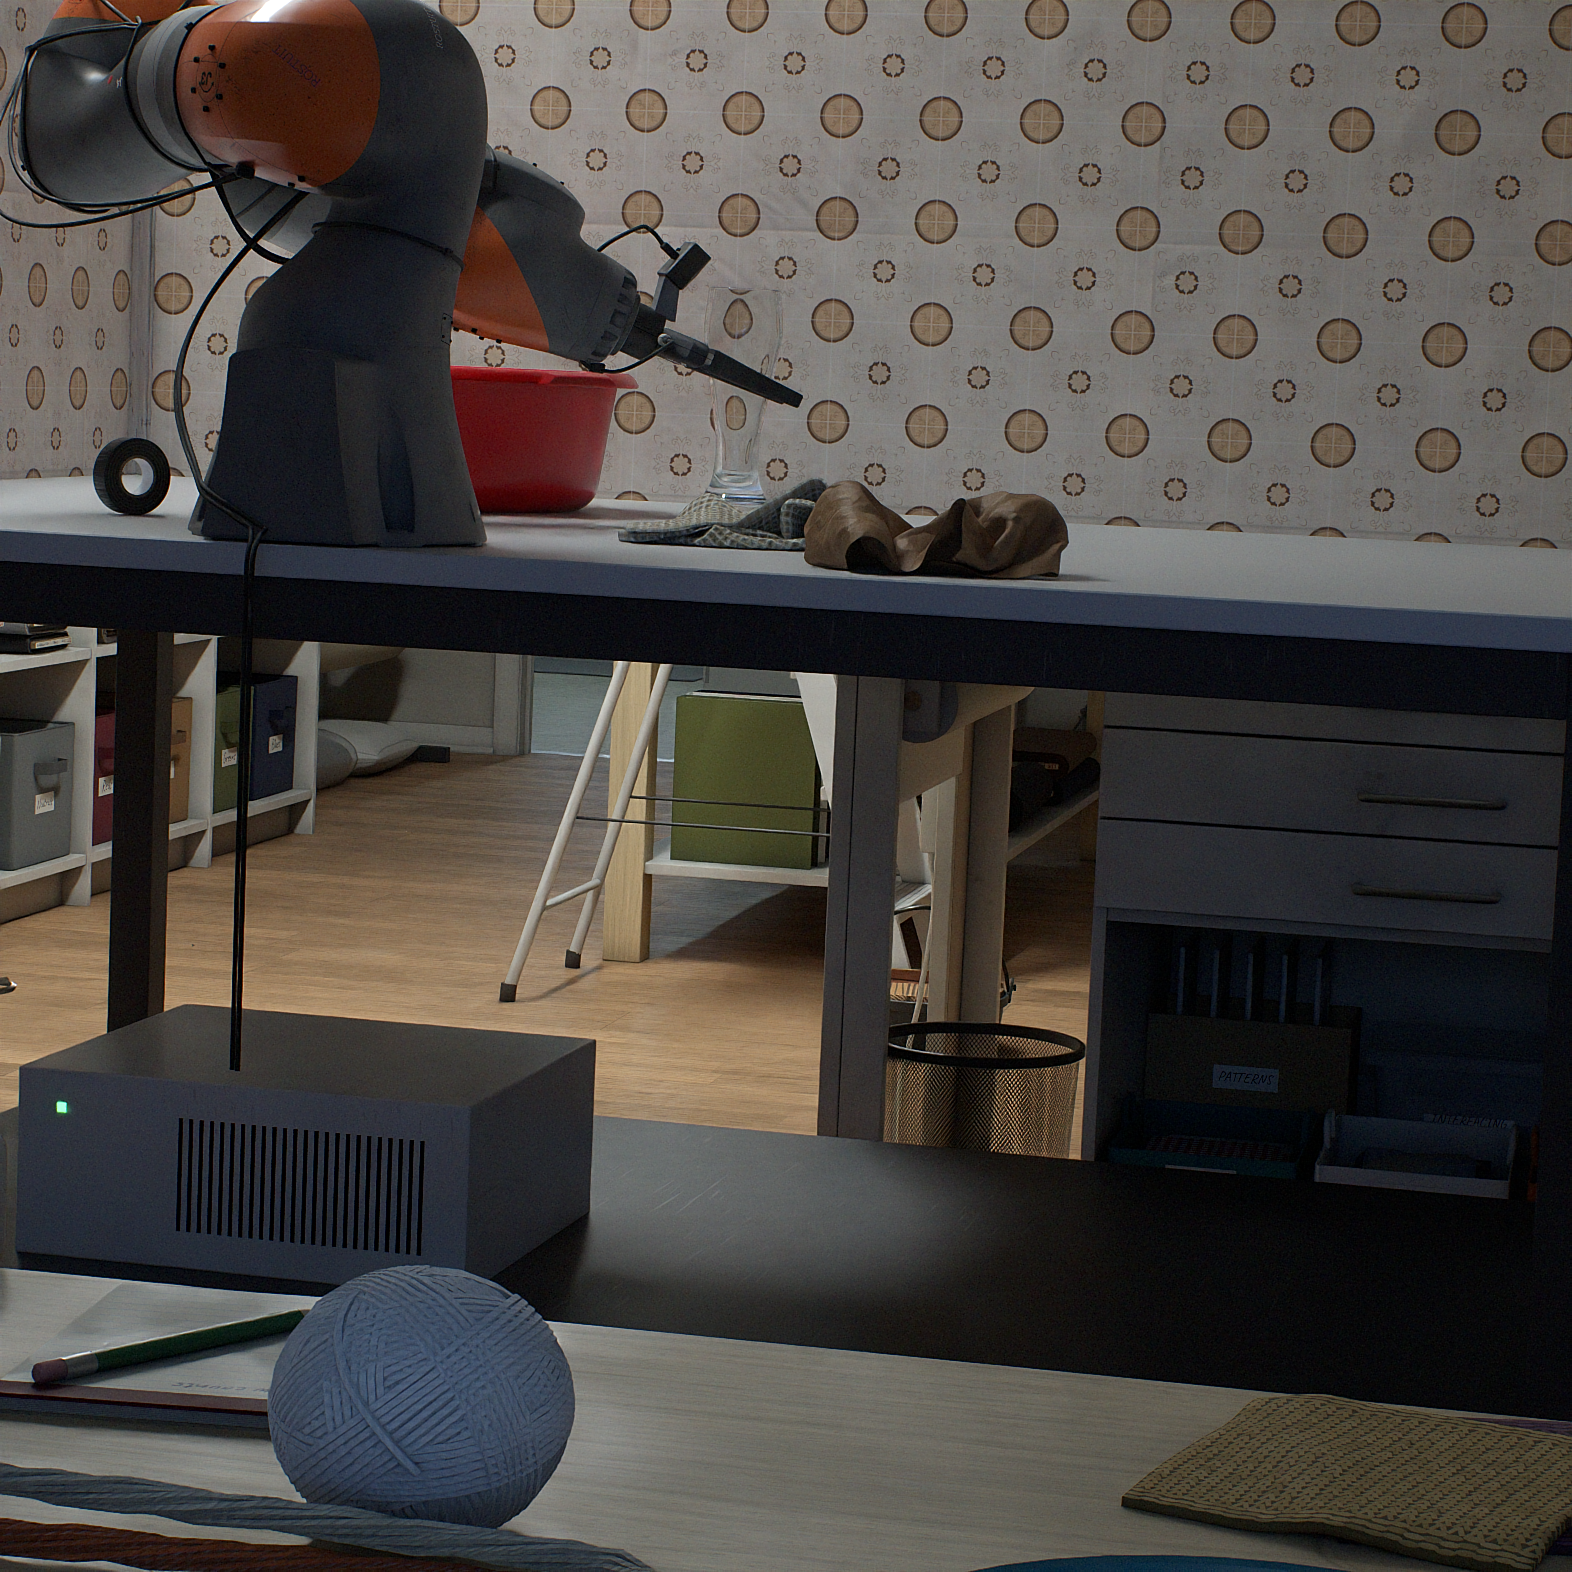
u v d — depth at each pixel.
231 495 3.067
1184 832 4.340
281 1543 1.098
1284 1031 4.786
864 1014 4.433
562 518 3.772
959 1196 4.000
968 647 2.938
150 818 4.443
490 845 8.561
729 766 6.993
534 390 3.798
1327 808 4.303
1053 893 8.172
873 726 4.399
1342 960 4.988
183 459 4.456
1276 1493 1.171
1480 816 4.268
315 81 3.046
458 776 9.918
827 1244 3.755
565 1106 3.746
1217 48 4.128
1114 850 4.359
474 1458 1.075
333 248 3.137
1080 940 7.507
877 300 4.242
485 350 4.356
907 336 4.238
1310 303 4.129
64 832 7.323
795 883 6.922
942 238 4.218
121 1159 3.549
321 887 7.785
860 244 4.241
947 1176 4.096
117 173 3.385
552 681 12.917
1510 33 4.053
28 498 3.697
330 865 8.119
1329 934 4.335
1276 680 2.884
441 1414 1.071
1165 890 4.351
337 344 3.091
